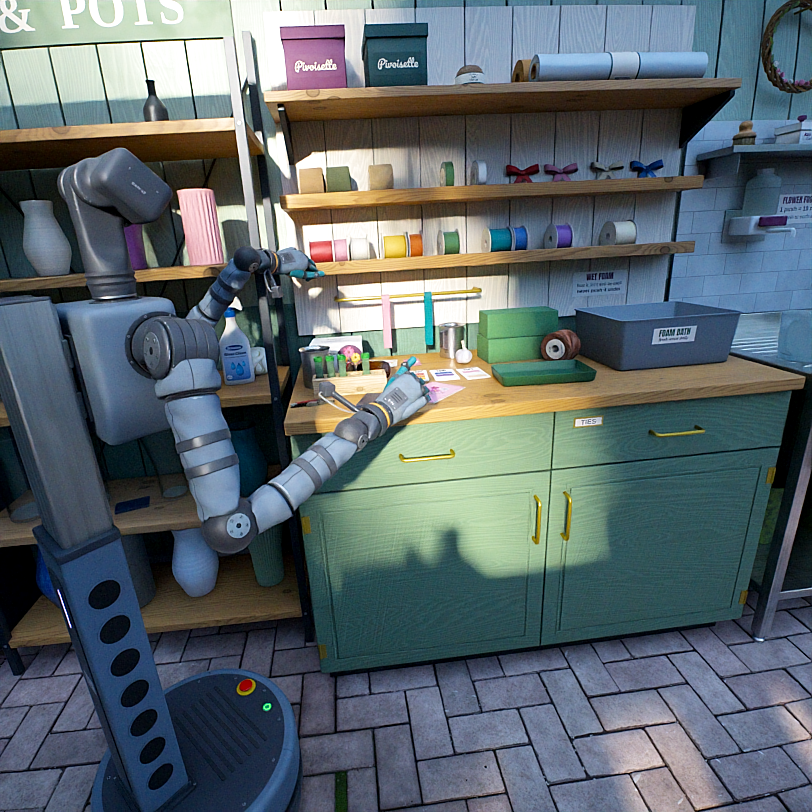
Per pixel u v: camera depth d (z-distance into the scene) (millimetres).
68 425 719
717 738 1227
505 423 1192
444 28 1394
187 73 1386
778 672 1398
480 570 1319
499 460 1223
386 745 1268
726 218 1651
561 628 1415
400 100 1278
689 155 1577
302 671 1509
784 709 1285
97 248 740
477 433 1193
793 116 1584
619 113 1512
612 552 1345
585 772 1175
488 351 1505
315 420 1120
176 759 952
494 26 1405
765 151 1444
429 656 1404
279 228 1543
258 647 1612
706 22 1472
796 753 1170
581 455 1242
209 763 1034
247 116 1435
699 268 1702
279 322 1602
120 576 806
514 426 1197
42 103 1373
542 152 1527
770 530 1630
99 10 1028
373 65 1245
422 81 1267
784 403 1254
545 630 1416
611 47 1451
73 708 1425
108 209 744
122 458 1733
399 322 1655
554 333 1425
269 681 1231
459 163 1514
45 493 713
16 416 695
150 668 876
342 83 1249
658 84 1292
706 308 1448
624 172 1570
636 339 1313
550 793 1136
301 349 1378
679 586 1410
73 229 1484
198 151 1333
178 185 1475
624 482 1277
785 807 1058
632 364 1341
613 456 1252
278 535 1647
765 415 1259
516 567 1328
